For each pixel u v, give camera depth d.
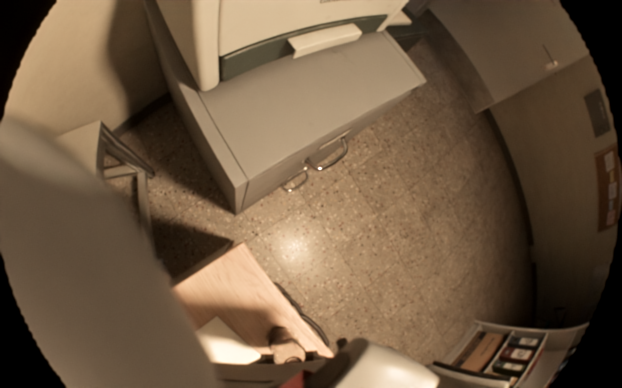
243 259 0.302
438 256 1.268
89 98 0.542
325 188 1.142
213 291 0.284
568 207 1.059
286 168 0.517
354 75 0.431
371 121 0.683
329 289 1.072
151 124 0.963
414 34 0.722
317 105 0.398
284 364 0.181
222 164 0.343
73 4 0.129
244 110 0.364
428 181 1.321
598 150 0.492
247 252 0.305
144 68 0.677
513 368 0.583
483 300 1.358
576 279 0.898
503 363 0.705
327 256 1.094
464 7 1.074
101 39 0.377
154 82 0.798
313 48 0.348
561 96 0.787
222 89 0.359
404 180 1.271
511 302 1.500
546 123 1.076
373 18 0.381
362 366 0.083
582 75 0.389
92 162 0.403
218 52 0.269
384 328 1.111
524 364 0.548
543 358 0.458
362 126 0.666
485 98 1.423
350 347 0.099
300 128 0.384
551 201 1.276
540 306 1.549
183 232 0.943
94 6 0.230
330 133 0.413
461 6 1.090
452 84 1.578
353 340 0.102
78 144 0.391
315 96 0.400
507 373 0.626
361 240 1.150
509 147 1.576
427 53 1.562
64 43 0.230
